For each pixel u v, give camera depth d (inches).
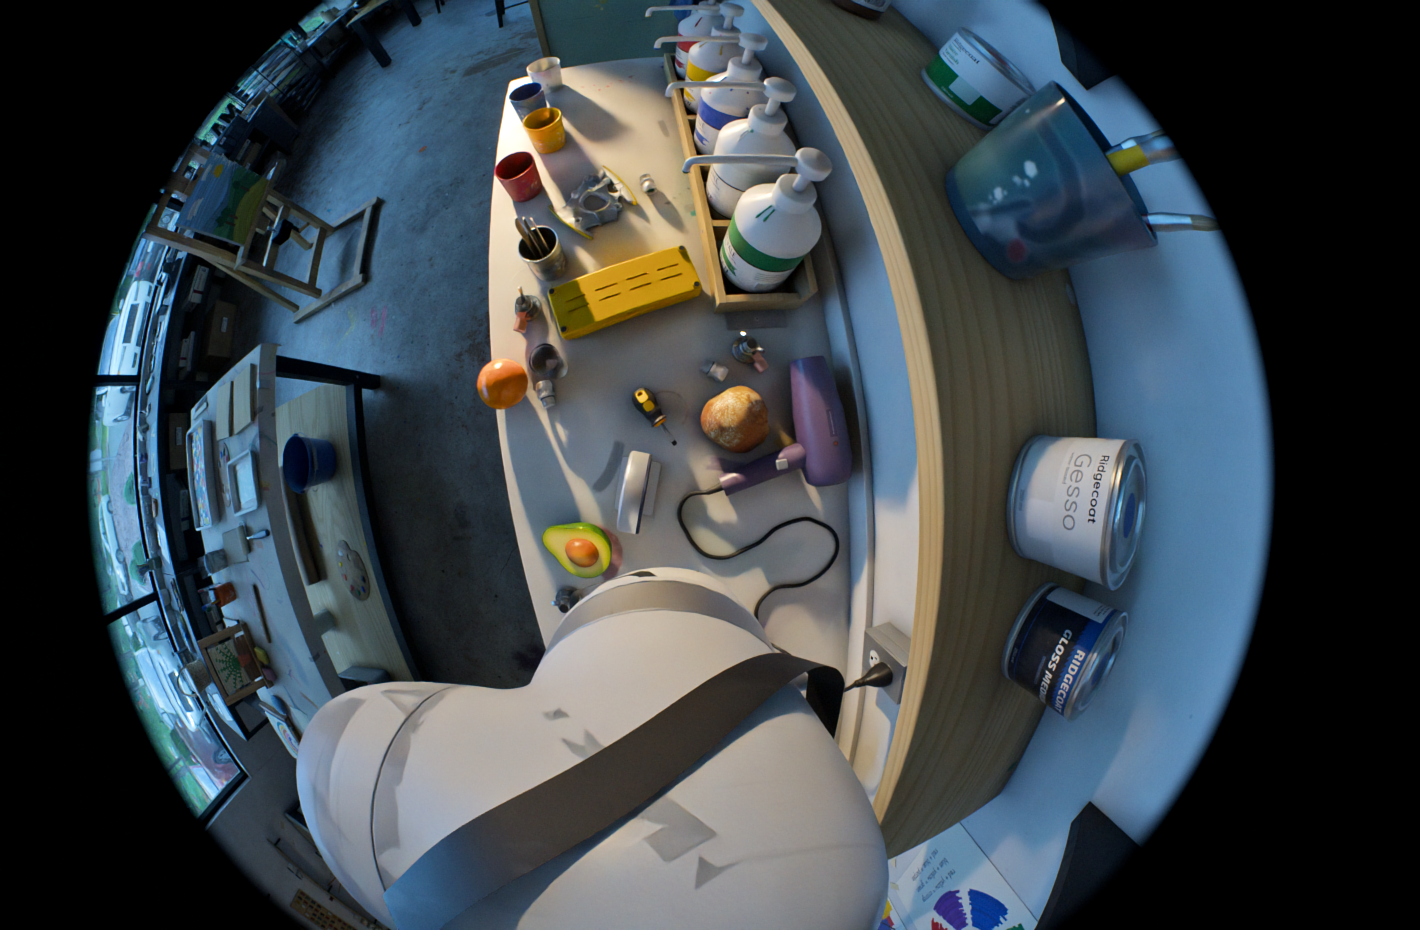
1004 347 5.52
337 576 47.90
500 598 58.32
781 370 22.56
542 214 20.40
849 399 21.47
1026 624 5.83
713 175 16.98
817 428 20.00
